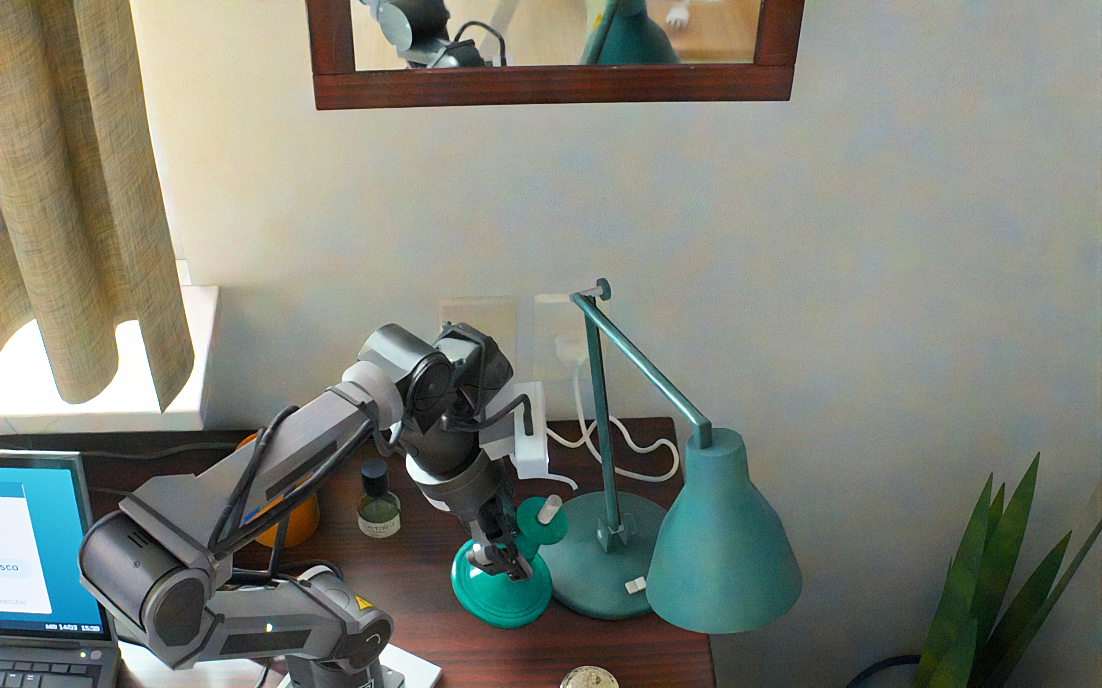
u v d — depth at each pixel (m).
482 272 1.412
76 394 1.140
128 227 1.018
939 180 1.359
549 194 1.346
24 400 1.276
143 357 1.321
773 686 2.030
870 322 1.496
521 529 1.215
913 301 1.477
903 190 1.366
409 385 1.054
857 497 1.715
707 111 1.286
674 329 1.486
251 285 1.405
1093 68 1.268
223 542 0.912
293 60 1.218
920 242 1.417
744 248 1.410
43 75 0.944
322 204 1.337
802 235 1.401
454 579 1.292
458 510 1.173
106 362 1.150
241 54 1.209
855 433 1.626
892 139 1.320
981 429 1.638
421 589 1.372
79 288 1.076
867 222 1.394
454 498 1.161
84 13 0.887
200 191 1.315
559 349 1.459
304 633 1.101
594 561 1.369
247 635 1.032
